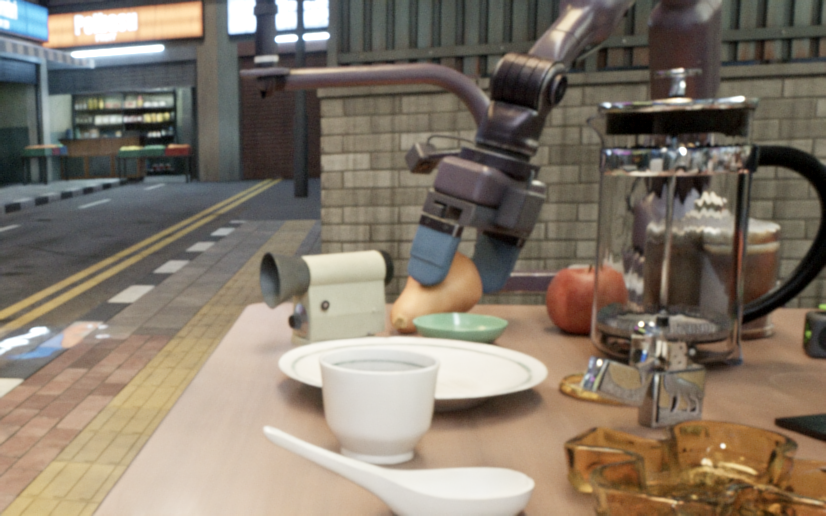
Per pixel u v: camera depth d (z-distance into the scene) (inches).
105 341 180.46
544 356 30.75
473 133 153.57
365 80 48.02
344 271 33.24
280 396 27.73
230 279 248.21
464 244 157.27
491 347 28.88
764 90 139.32
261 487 20.77
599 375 22.65
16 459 116.43
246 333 36.52
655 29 40.29
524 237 35.33
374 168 159.58
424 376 20.98
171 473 21.92
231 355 33.08
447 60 156.52
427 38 156.85
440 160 37.21
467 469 19.41
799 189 140.37
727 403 24.86
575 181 150.14
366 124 158.62
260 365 31.47
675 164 26.45
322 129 160.99
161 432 24.96
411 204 158.90
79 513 98.51
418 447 22.78
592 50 35.23
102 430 126.25
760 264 30.98
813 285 142.13
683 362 23.01
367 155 159.49
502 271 35.99
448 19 155.27
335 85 48.21
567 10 34.46
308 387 28.53
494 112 33.82
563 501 19.12
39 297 234.00
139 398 140.10
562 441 22.65
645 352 27.69
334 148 161.01
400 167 158.19
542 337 33.41
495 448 22.42
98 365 161.72
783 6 139.96
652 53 41.29
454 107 153.76
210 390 28.76
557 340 32.85
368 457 21.81
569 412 24.83
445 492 19.36
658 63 41.28
